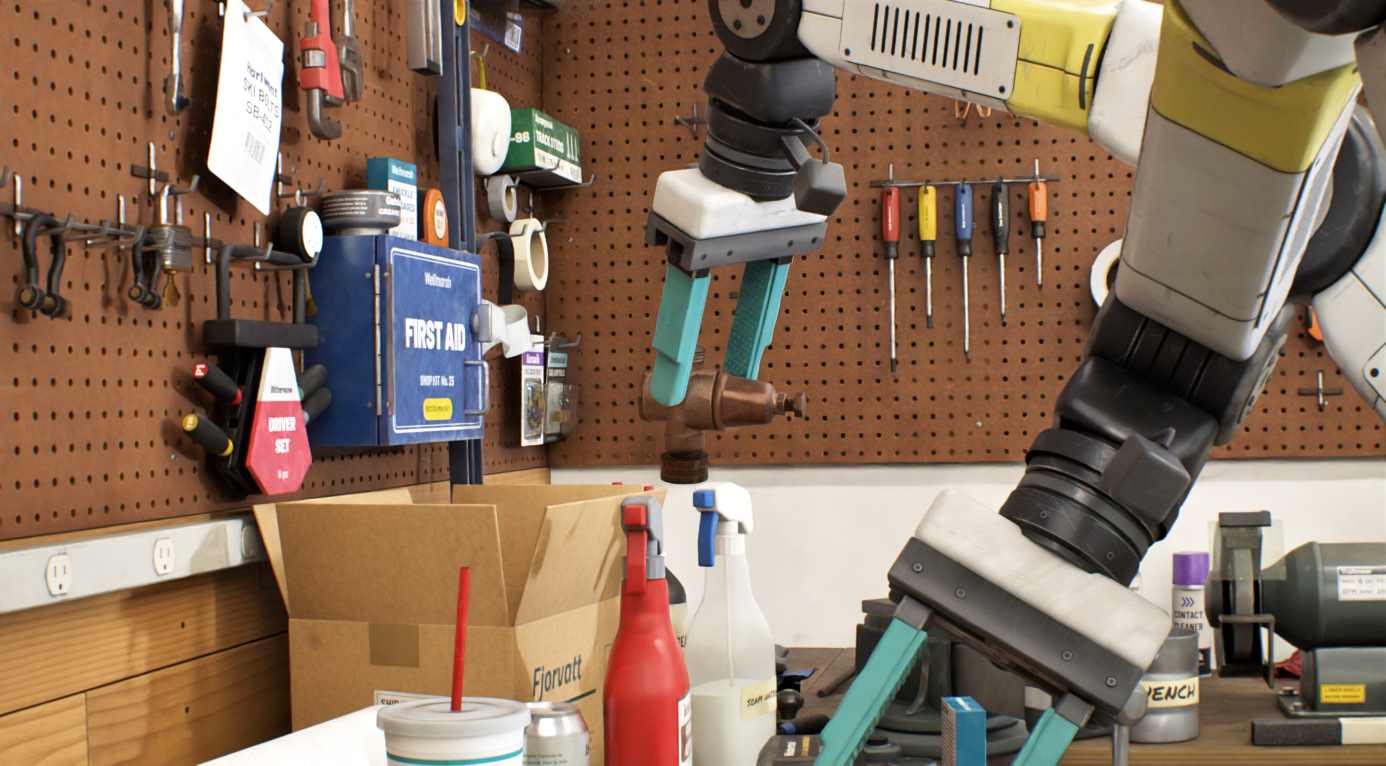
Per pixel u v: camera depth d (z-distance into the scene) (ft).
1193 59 1.894
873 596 8.301
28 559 4.063
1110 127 2.852
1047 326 8.061
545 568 4.972
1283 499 7.907
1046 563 2.391
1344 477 7.850
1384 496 7.810
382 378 5.747
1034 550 2.399
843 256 8.261
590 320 8.515
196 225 5.115
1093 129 2.879
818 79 3.492
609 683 4.695
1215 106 1.949
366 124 6.400
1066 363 8.041
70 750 4.376
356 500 5.725
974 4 3.033
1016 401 8.088
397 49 6.707
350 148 6.253
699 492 5.350
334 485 6.067
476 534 4.853
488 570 4.865
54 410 4.353
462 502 6.091
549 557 4.975
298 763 4.159
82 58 4.496
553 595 5.093
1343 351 2.576
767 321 3.810
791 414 8.307
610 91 8.588
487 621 4.901
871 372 8.230
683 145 8.426
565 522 5.007
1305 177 1.994
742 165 3.513
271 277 5.609
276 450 5.247
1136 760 6.195
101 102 4.591
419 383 6.013
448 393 6.293
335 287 5.784
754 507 8.424
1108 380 2.465
